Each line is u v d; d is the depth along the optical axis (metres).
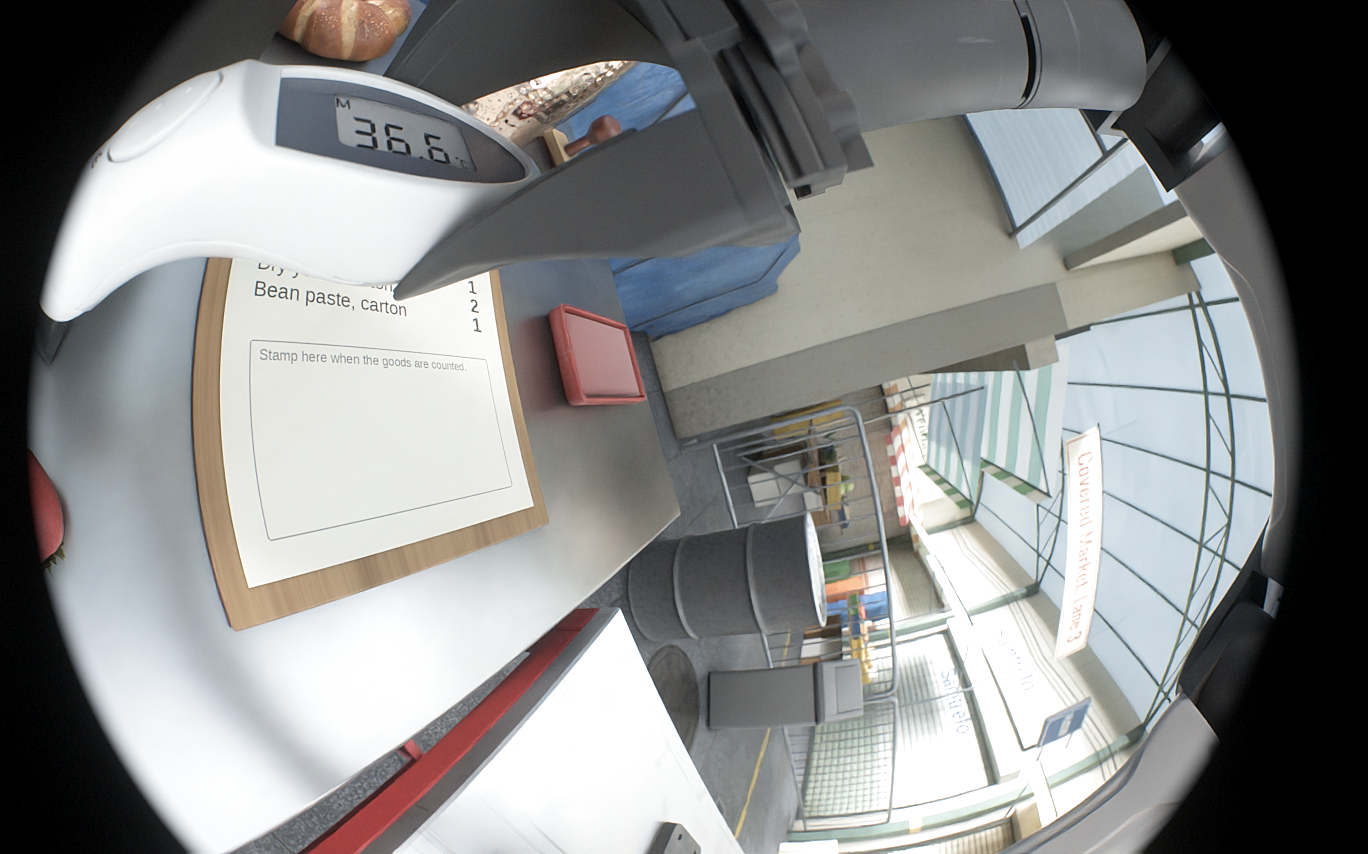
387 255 0.063
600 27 0.069
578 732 0.169
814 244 2.063
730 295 1.949
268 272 0.089
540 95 0.184
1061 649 2.421
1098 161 0.603
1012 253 1.606
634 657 0.237
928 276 1.846
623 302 1.568
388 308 0.144
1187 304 1.041
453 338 0.178
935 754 3.017
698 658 1.977
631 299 1.571
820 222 2.029
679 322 2.241
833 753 3.848
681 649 1.830
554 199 0.056
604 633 0.219
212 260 0.065
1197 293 0.836
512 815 0.111
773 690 1.812
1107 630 2.518
